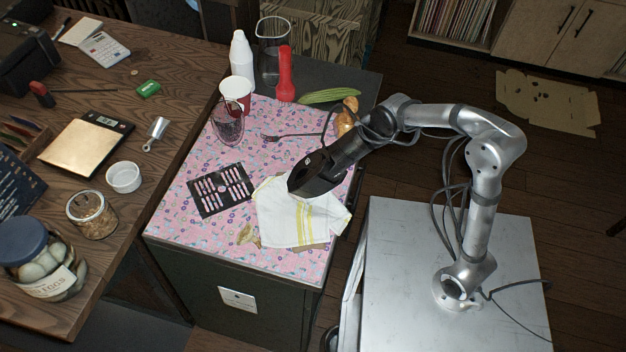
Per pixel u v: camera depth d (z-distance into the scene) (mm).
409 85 2657
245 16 1470
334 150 933
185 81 1384
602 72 2583
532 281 1023
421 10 2655
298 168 976
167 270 1197
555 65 2630
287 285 1023
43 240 839
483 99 2618
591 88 2717
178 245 1020
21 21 1423
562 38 2484
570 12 2314
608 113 2599
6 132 1195
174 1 2077
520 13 2436
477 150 666
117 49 1429
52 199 1119
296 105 1292
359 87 1350
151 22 2012
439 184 2247
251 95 1307
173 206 1077
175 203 1083
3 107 1287
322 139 1023
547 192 2251
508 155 651
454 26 2679
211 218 1063
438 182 2254
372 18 2369
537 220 2152
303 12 1397
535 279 1027
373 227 1093
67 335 935
